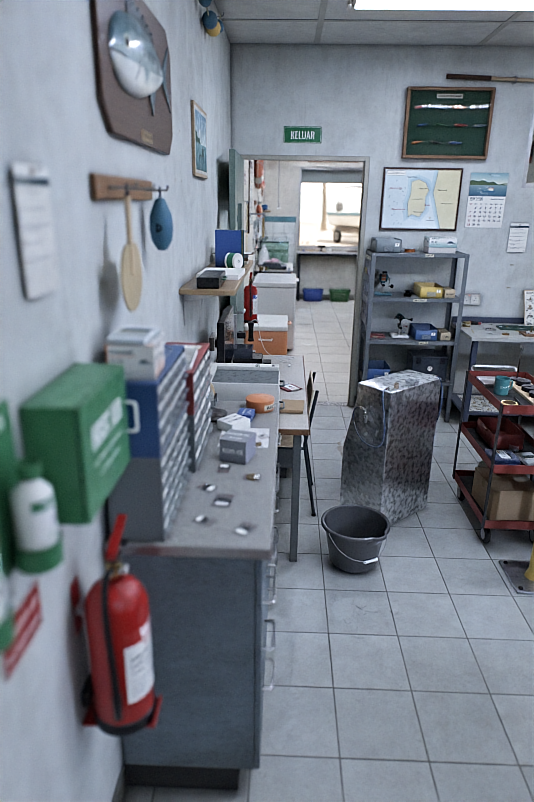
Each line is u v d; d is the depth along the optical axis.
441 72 4.430
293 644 2.460
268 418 2.466
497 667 2.355
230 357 3.402
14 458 1.017
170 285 2.376
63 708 1.301
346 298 10.830
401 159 4.641
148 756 1.804
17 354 1.034
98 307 1.473
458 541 3.228
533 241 4.813
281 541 3.201
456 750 1.995
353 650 2.432
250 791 1.845
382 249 4.551
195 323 3.058
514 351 5.124
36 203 1.070
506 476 3.301
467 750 1.996
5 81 0.965
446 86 4.460
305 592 2.787
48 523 0.992
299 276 10.712
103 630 1.292
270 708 2.148
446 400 5.250
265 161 10.322
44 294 1.143
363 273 4.945
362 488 3.350
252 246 7.802
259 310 7.031
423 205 4.735
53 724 1.245
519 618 2.636
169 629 1.640
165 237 1.872
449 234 4.817
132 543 1.558
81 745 1.429
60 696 1.281
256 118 4.578
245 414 2.421
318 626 2.566
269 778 1.888
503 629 2.566
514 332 4.677
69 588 1.320
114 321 1.613
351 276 10.934
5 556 0.993
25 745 1.108
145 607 1.339
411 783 1.879
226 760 1.799
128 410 1.445
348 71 4.449
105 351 1.420
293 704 2.167
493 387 3.299
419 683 2.271
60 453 1.066
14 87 0.997
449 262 4.892
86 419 1.075
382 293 4.753
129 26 1.513
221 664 1.676
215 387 2.720
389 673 2.316
